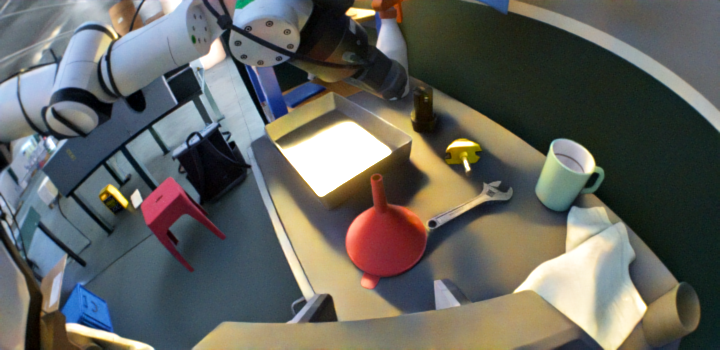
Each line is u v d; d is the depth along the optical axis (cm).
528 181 40.3
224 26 15.8
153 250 154.4
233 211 169.0
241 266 139.5
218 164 165.3
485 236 35.0
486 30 43.2
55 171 103.9
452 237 35.7
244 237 153.1
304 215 41.6
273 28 17.8
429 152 47.6
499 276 30.9
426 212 39.1
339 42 24.7
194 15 18.0
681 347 20.5
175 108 162.7
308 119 59.5
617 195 33.7
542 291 26.7
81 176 127.2
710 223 15.3
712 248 15.1
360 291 32.4
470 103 59.7
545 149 46.1
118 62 15.7
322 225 39.9
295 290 127.2
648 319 19.5
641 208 29.3
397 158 44.3
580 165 33.2
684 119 16.6
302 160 50.6
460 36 50.1
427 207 39.7
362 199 42.3
